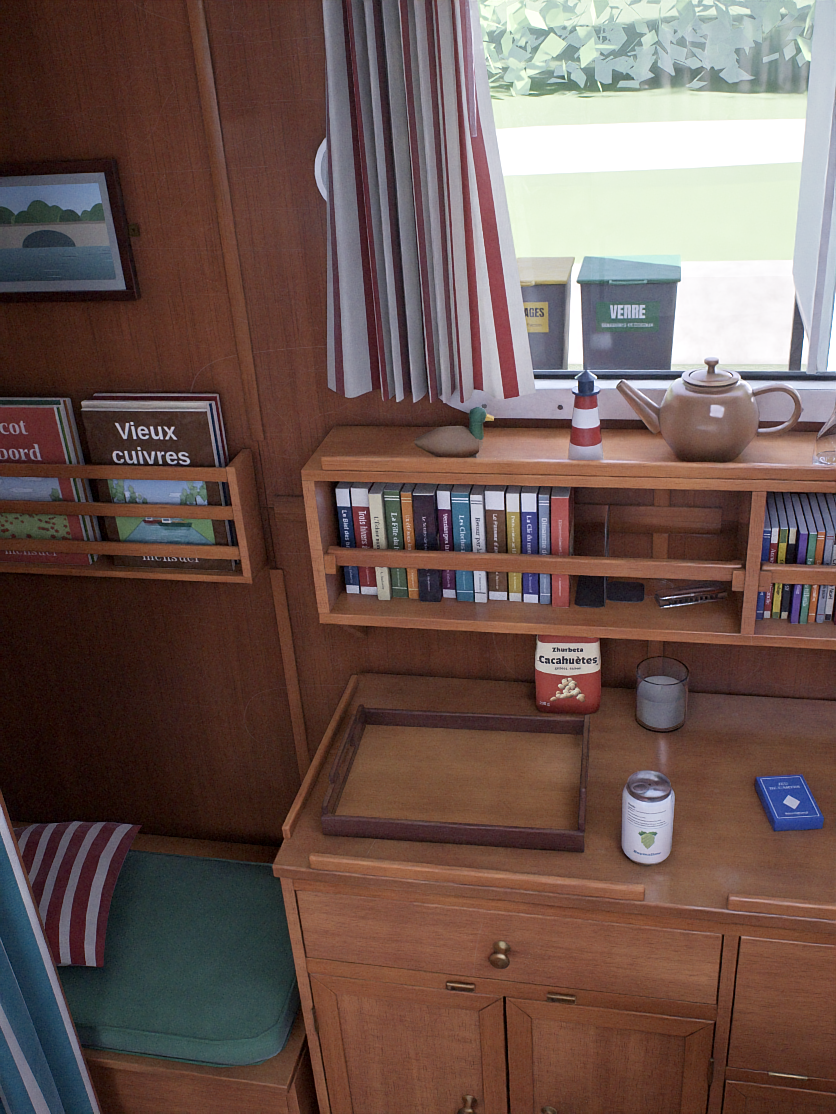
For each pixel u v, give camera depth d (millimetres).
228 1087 1698
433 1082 1628
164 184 1535
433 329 1514
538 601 1595
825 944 1347
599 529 1644
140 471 1676
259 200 1518
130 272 1591
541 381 1588
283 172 1493
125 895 1919
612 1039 1506
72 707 2041
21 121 1533
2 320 1688
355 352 1557
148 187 1542
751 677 1718
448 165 1377
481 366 1553
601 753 1624
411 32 1328
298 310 1583
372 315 1555
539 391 1562
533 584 1583
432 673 1838
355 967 1537
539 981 1475
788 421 1424
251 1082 1644
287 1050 1689
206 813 2100
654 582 1629
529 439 1553
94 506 1724
